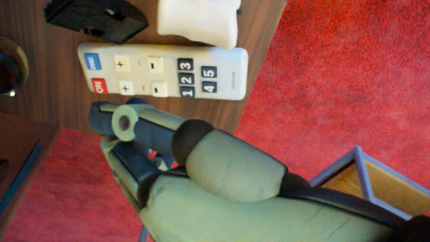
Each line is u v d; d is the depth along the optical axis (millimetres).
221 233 106
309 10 925
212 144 118
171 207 117
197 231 111
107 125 143
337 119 1176
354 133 1211
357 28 945
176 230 115
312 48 1002
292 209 99
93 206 1713
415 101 1091
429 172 1310
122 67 398
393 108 1119
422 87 1053
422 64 999
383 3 890
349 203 98
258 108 1177
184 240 115
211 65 389
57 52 422
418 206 1356
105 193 1622
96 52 393
